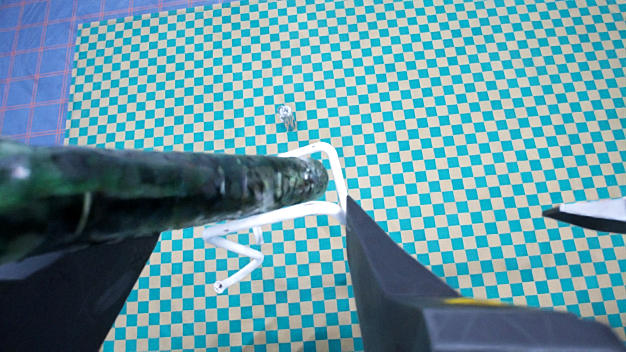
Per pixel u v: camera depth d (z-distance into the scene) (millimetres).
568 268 389
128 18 534
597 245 392
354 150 447
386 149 444
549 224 403
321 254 416
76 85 510
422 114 452
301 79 480
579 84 445
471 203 417
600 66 450
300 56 490
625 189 406
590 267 387
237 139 465
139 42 520
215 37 511
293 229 427
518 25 475
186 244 433
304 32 500
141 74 505
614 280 381
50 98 509
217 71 495
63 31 540
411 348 52
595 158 419
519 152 429
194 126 475
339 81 475
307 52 491
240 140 464
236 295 412
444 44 477
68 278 87
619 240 392
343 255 414
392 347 63
